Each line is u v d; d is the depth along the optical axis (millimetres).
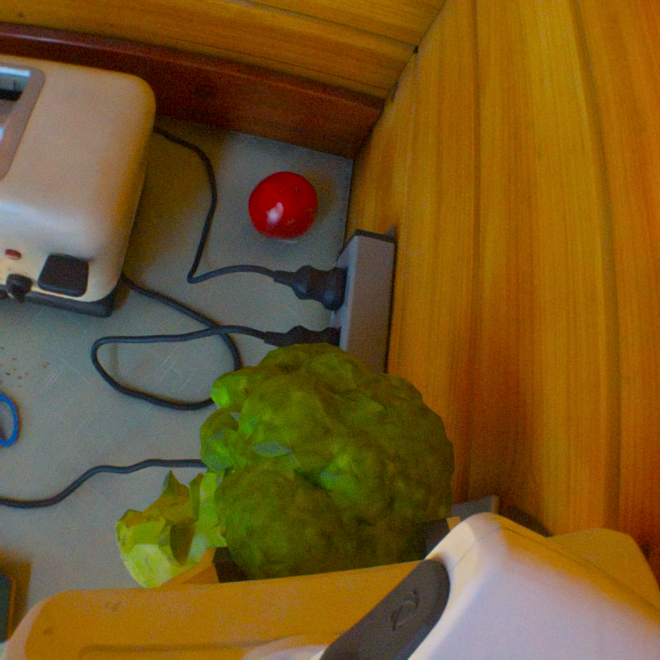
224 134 774
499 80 437
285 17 628
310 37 651
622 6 296
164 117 761
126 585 596
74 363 649
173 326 688
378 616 113
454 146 499
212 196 740
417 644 96
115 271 597
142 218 715
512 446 337
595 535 212
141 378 663
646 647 98
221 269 574
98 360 627
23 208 493
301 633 189
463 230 454
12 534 580
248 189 760
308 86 703
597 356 282
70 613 209
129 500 623
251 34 654
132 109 543
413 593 107
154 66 679
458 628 94
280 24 637
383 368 546
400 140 641
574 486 278
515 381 348
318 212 774
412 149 610
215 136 770
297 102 719
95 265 552
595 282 294
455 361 426
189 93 718
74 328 659
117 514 615
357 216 742
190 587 224
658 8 265
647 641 99
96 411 640
